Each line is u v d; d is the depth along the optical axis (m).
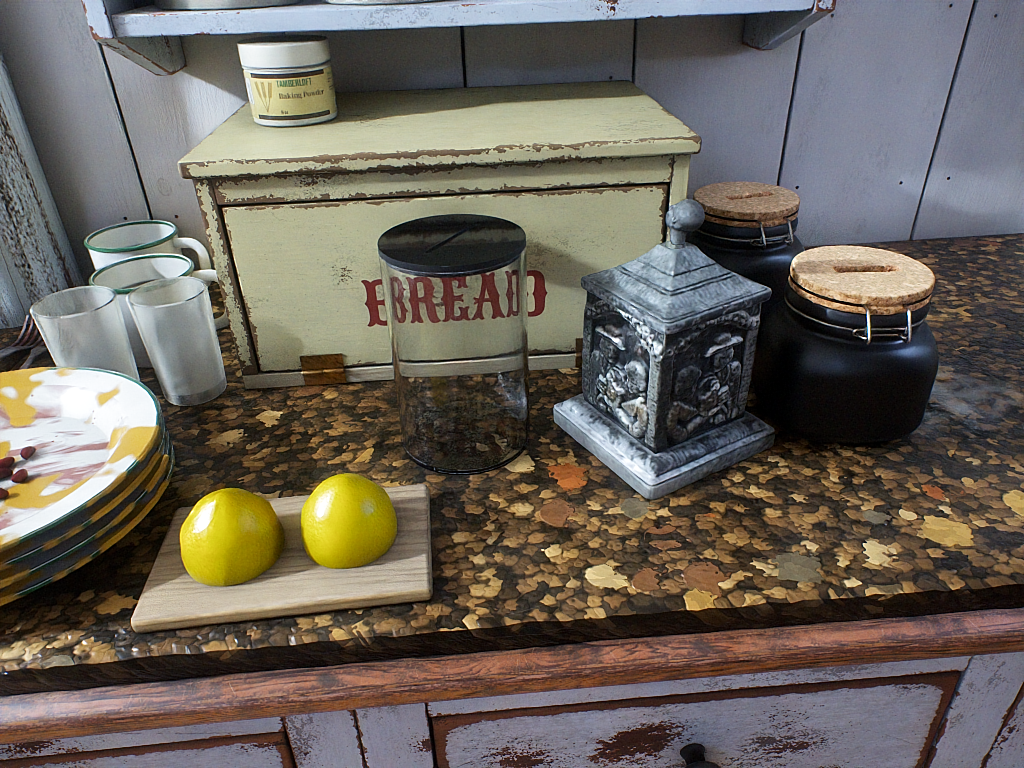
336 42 0.756
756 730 0.520
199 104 0.775
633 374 0.506
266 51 0.600
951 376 0.642
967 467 0.536
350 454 0.570
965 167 0.879
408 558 0.456
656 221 0.607
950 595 0.444
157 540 0.494
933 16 0.791
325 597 0.432
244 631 0.427
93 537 0.447
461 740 0.499
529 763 0.518
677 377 0.496
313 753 0.492
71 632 0.431
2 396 0.557
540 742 0.507
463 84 0.787
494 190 0.583
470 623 0.428
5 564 0.414
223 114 0.782
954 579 0.447
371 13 0.602
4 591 0.428
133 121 0.779
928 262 0.854
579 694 0.485
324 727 0.480
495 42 0.767
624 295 0.499
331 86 0.643
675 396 0.504
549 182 0.583
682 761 0.532
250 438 0.592
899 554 0.465
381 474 0.548
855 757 0.546
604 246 0.615
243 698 0.420
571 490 0.526
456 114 0.661
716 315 0.482
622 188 0.591
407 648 0.428
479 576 0.458
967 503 0.504
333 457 0.567
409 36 0.758
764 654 0.436
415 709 0.478
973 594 0.444
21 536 0.415
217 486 0.541
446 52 0.769
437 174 0.573
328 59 0.633
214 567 0.434
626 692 0.488
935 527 0.485
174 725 0.422
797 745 0.533
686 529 0.489
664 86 0.804
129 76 0.757
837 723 0.523
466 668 0.429
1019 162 0.882
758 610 0.437
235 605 0.429
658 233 0.613
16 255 0.750
